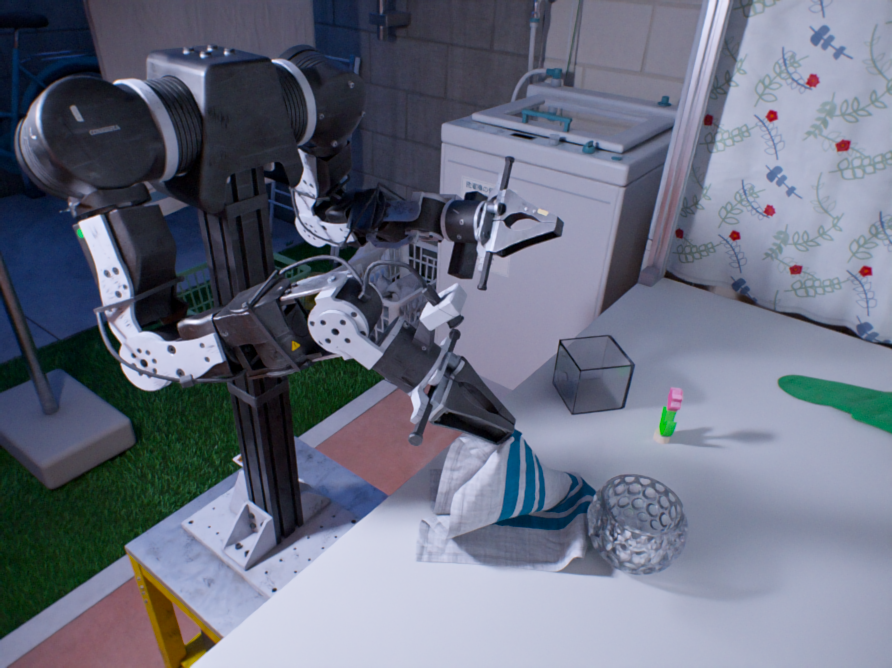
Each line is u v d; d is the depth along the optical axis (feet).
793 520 2.414
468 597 2.076
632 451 2.699
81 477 6.083
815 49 3.222
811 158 3.381
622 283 6.063
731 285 3.984
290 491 3.448
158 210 2.161
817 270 3.619
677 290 3.963
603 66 6.952
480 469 2.091
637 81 6.797
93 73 11.297
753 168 3.634
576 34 6.982
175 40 5.912
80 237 2.084
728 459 2.682
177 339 2.117
